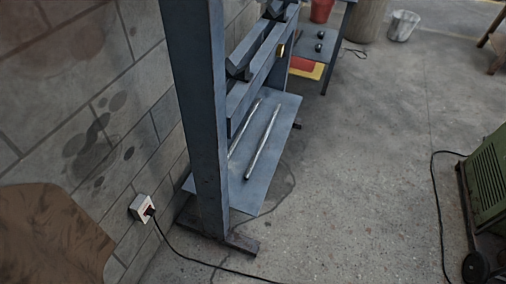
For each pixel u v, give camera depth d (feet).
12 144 1.896
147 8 2.770
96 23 2.253
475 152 5.736
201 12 1.832
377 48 9.676
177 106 3.946
